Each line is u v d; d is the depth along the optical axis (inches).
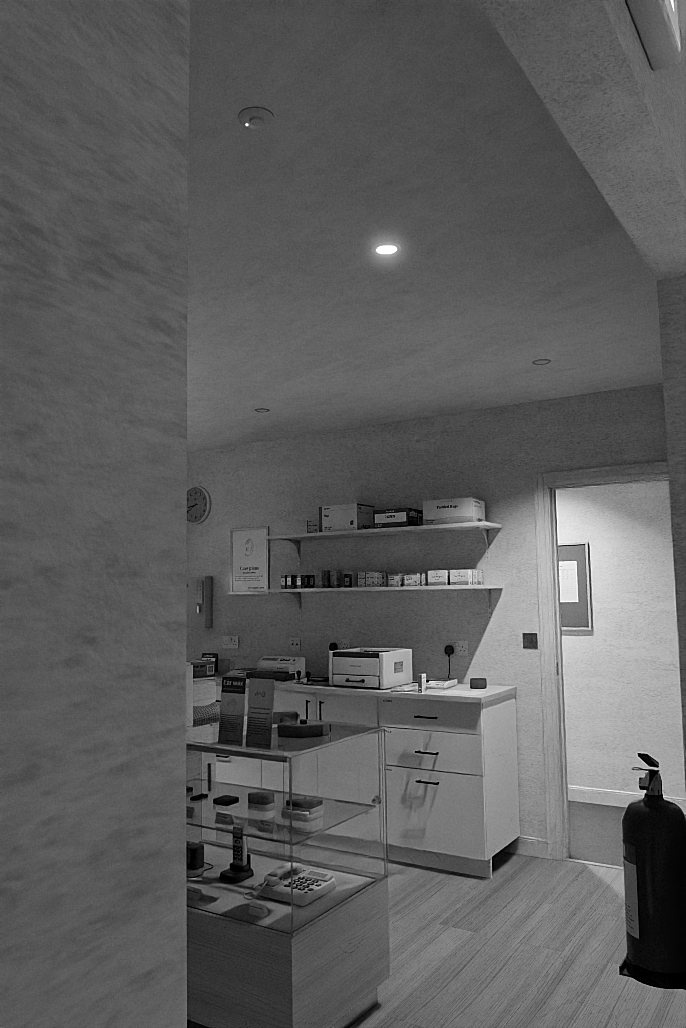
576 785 210.13
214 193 81.70
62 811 8.60
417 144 73.28
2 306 8.39
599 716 208.29
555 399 171.88
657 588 202.86
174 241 10.70
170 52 10.87
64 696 8.73
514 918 134.84
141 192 10.24
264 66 61.95
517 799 168.41
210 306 113.91
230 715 99.63
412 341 131.42
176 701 10.17
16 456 8.42
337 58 61.15
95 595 9.19
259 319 119.69
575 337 130.51
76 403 9.14
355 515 186.12
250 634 212.49
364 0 55.08
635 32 41.93
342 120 69.33
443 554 183.59
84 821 8.83
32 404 8.63
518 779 170.03
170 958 9.77
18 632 8.30
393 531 181.40
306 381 155.22
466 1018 103.16
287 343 131.43
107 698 9.23
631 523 207.57
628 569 207.11
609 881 151.03
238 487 218.56
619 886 148.34
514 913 136.96
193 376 150.28
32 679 8.40
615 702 206.36
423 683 164.00
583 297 112.58
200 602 218.17
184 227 10.89
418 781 160.00
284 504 209.55
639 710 202.99
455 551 182.01
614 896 143.53
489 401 173.98
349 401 172.02
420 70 62.73
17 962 8.01
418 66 62.24
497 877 154.53
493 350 137.00
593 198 83.89
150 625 9.88
